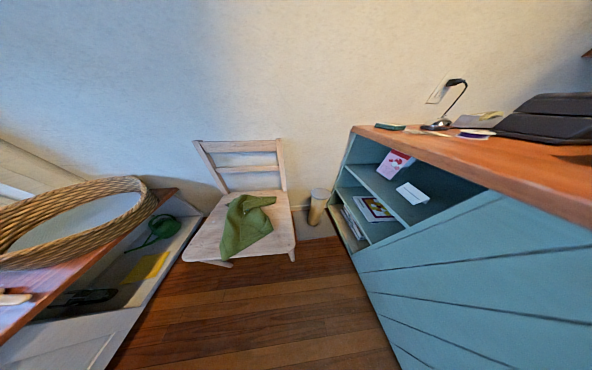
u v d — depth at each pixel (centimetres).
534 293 16.8
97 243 41.8
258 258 76.9
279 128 51.8
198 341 50.3
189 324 54.1
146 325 53.9
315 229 91.9
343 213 92.4
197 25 29.9
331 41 34.1
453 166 22.7
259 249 45.1
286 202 66.2
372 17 31.5
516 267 18.0
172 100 40.8
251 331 52.5
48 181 52.7
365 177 57.1
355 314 56.7
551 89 50.3
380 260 46.3
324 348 48.9
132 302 54.6
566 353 15.1
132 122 44.7
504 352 19.8
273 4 28.6
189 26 29.9
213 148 52.9
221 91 40.2
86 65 33.1
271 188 83.8
